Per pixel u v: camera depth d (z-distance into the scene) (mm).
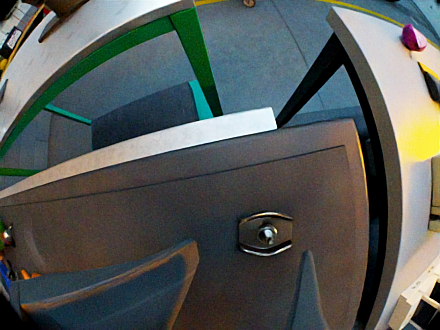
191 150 108
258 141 105
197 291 95
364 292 274
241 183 100
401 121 170
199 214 100
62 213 106
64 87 163
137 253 99
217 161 106
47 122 1190
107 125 820
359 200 97
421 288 102
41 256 105
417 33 133
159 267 53
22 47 171
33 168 987
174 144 155
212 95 363
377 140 236
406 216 157
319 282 90
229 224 98
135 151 157
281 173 99
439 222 117
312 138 103
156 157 109
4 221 118
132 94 1172
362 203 97
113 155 158
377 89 184
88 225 103
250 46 1148
